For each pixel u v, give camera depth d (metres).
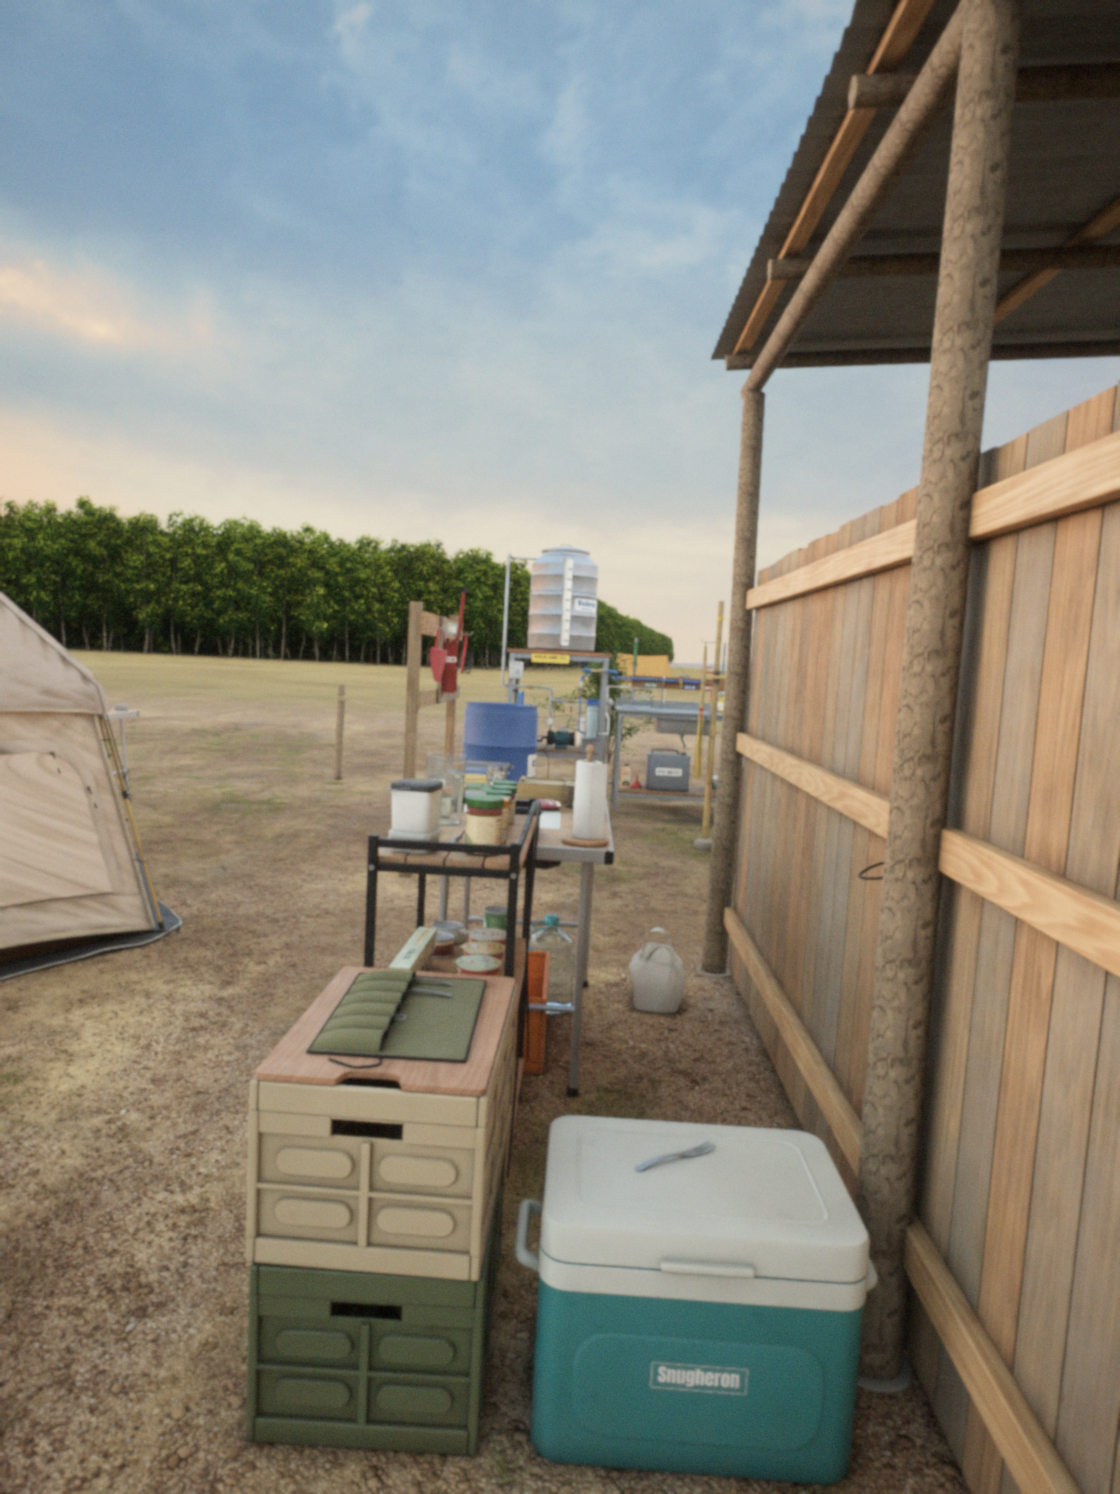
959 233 1.597
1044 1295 1.311
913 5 1.811
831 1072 2.409
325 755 11.514
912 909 1.690
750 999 3.535
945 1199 1.663
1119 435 1.178
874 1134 1.746
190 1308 1.867
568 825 3.137
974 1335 1.467
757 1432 1.524
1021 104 2.209
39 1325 1.800
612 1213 1.548
